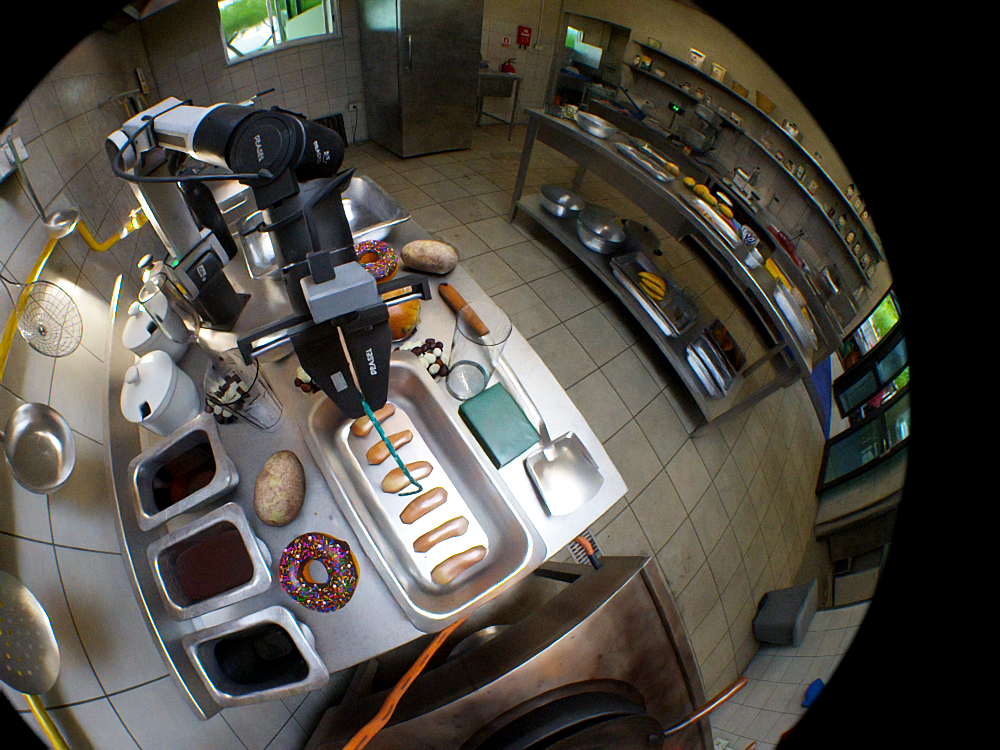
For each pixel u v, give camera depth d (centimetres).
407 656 81.3
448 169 214.9
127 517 31.6
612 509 115.5
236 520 31.0
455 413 39.6
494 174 213.7
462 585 36.0
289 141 13.8
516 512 34.8
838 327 60.7
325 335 22.3
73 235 34.1
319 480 42.8
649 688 32.3
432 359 47.7
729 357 117.8
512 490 42.1
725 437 125.7
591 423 130.4
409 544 39.5
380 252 53.4
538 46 164.5
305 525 40.4
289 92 162.9
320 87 171.2
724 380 109.6
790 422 127.5
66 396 30.7
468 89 167.5
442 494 41.0
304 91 168.6
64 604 15.1
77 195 32.7
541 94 241.9
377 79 163.3
